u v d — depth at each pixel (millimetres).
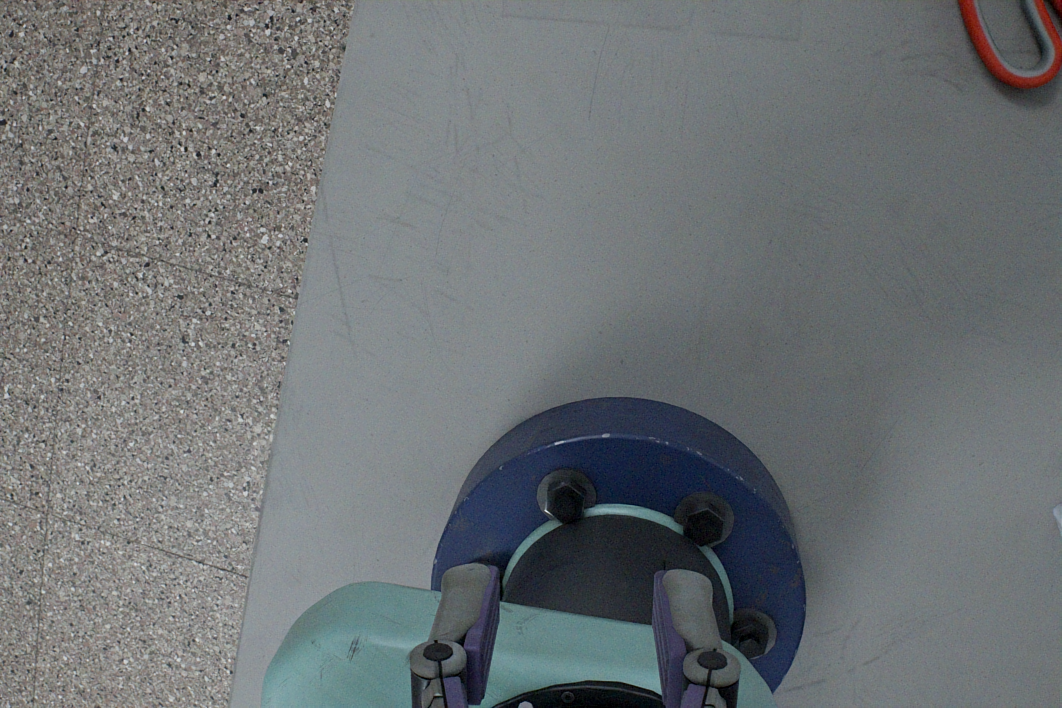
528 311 514
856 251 487
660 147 485
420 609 376
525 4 474
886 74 463
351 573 567
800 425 513
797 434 515
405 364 529
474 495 493
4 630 1577
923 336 494
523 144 492
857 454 514
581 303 510
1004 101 460
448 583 259
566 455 482
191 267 1371
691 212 491
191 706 1571
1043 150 464
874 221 482
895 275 488
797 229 487
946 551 523
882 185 477
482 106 489
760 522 479
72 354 1428
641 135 484
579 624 378
